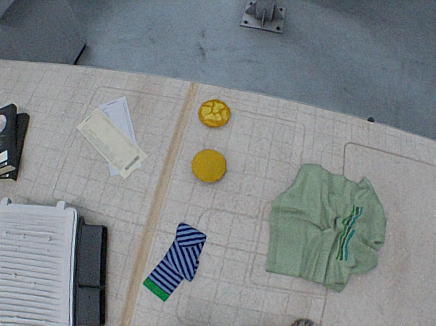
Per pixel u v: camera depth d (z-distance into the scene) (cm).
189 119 70.9
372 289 55.6
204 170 64.2
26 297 48.2
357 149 67.9
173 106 72.3
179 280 57.2
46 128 70.7
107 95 73.9
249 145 68.3
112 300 55.5
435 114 164.5
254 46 181.6
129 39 185.7
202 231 61.2
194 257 58.3
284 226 61.0
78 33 169.5
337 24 192.2
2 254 50.7
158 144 68.5
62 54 160.1
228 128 69.9
